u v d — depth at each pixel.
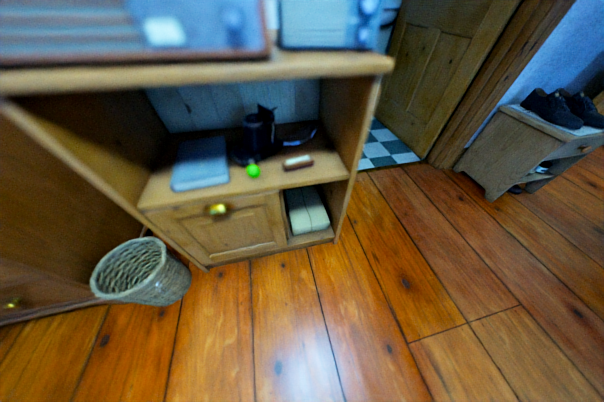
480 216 1.098
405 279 0.850
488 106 1.027
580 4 0.755
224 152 0.593
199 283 0.817
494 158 1.106
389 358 0.668
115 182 0.434
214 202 0.530
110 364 0.639
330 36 0.359
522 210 1.137
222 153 0.590
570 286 0.848
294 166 0.579
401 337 0.709
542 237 1.015
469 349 0.690
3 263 0.442
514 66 0.884
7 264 0.448
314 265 0.882
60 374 0.620
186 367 0.639
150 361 0.646
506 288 0.836
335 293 0.804
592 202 1.196
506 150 1.043
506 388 0.625
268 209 0.613
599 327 0.746
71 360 0.643
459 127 1.158
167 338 0.689
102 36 0.249
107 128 0.439
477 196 1.205
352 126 0.512
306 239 0.875
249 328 0.715
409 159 1.446
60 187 0.572
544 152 0.900
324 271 0.865
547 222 1.082
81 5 0.228
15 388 0.597
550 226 1.065
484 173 1.173
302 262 0.890
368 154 1.476
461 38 1.021
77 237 0.594
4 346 0.663
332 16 0.338
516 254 0.945
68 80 0.264
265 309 0.758
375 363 0.658
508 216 1.104
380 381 0.628
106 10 0.235
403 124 1.541
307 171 0.592
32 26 0.231
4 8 0.217
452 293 0.816
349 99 0.501
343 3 0.327
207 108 0.683
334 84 0.581
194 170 0.534
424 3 1.165
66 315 0.728
